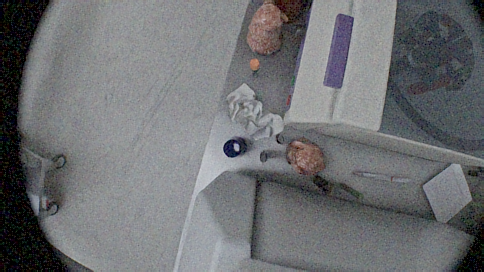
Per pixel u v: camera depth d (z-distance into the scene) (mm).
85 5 1243
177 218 1153
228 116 450
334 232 221
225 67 1213
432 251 215
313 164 335
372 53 233
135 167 1172
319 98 279
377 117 228
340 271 150
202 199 225
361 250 187
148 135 1185
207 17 1234
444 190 438
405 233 273
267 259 153
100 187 1163
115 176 1168
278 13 356
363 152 446
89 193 1160
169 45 1222
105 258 1132
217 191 260
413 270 160
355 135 316
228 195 256
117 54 1218
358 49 233
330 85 234
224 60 1216
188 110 1195
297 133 448
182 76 1209
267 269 125
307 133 448
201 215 204
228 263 151
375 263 164
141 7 1239
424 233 291
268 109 452
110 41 1224
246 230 175
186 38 1225
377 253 186
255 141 447
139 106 1196
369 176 433
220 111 451
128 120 1190
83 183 1163
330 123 261
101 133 1185
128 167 1172
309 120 292
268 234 187
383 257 179
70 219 1147
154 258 1136
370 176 432
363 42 234
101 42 1224
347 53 235
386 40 234
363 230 250
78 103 1197
